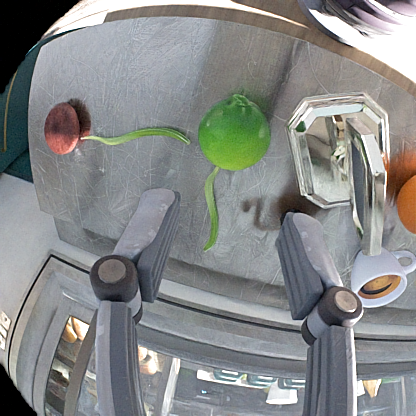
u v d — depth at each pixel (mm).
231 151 164
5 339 165
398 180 221
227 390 1752
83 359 247
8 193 378
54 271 285
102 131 208
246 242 291
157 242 60
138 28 140
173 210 74
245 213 264
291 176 232
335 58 156
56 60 140
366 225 149
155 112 197
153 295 60
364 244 163
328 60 159
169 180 244
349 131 144
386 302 261
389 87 164
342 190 220
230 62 167
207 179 238
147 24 138
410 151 199
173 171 237
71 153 224
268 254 301
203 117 165
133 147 221
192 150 222
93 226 297
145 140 216
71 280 290
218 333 323
